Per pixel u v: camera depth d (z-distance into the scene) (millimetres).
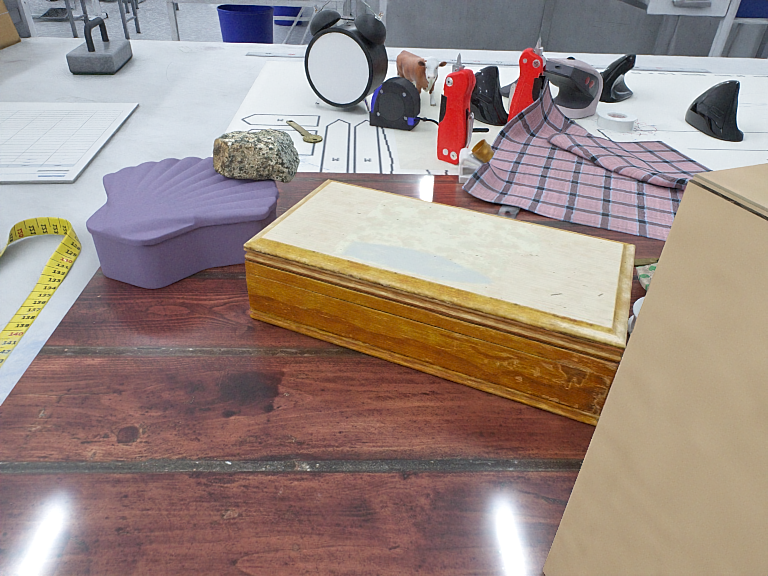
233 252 490
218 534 286
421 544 286
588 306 342
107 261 462
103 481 310
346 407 361
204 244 476
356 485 313
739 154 786
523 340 342
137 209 463
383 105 806
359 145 764
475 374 371
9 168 651
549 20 3760
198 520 292
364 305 379
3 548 276
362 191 468
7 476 310
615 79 979
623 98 988
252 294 419
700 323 162
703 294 159
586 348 328
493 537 290
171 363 390
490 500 308
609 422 207
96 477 312
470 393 376
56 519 290
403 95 790
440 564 277
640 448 194
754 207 143
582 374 337
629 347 191
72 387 368
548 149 771
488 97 858
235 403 361
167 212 460
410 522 296
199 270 485
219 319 432
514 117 788
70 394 362
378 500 306
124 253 448
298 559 277
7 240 526
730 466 161
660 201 636
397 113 805
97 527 287
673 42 3786
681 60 1292
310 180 654
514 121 791
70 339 407
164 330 419
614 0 3713
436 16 3734
